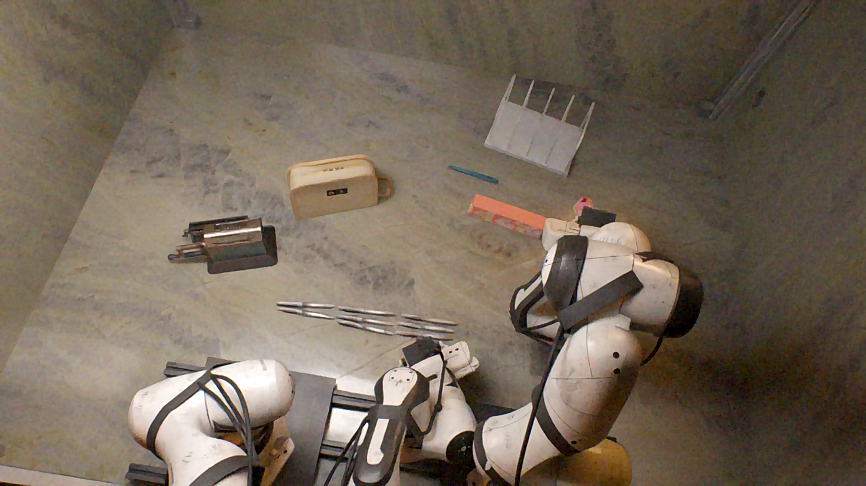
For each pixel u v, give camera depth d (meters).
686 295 0.768
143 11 1.623
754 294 1.456
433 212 1.571
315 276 1.463
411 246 1.520
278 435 1.174
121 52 1.552
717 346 1.461
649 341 1.453
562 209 1.606
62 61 1.329
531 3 1.565
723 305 1.513
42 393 1.292
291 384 0.961
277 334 1.390
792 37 1.485
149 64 1.701
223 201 1.537
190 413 0.885
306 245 1.499
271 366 0.948
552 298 0.810
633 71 1.721
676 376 1.418
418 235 1.536
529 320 1.174
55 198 1.385
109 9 1.470
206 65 1.735
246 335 1.383
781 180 1.424
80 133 1.437
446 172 1.631
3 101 1.176
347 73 1.763
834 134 1.260
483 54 1.750
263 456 1.155
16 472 1.222
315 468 1.231
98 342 1.350
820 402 1.164
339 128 1.670
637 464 1.320
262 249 1.424
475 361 1.235
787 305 1.319
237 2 1.717
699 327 1.480
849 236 1.162
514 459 0.893
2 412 1.268
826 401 1.148
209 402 0.903
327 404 1.291
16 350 1.328
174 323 1.383
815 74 1.363
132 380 1.318
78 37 1.370
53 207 1.384
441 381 1.101
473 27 1.666
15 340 1.332
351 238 1.518
